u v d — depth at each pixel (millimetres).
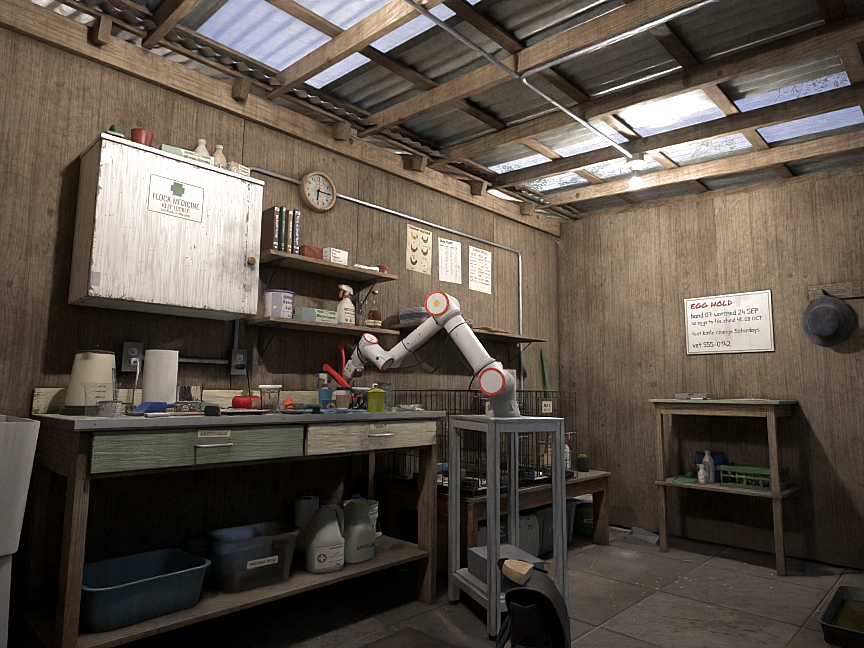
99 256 1917
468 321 3353
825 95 2501
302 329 2747
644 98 2511
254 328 2601
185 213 2142
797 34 2104
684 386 3778
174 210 2113
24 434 1458
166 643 2093
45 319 2017
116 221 1965
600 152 3266
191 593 1860
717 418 3615
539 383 4253
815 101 2526
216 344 2464
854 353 3148
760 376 3465
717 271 3700
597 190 3880
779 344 3410
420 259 3430
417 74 2577
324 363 2865
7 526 1428
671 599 2597
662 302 3937
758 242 3544
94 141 2002
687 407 3360
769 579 2890
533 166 3595
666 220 3972
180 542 2289
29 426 1466
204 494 2374
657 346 3932
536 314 4299
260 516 2548
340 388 2476
